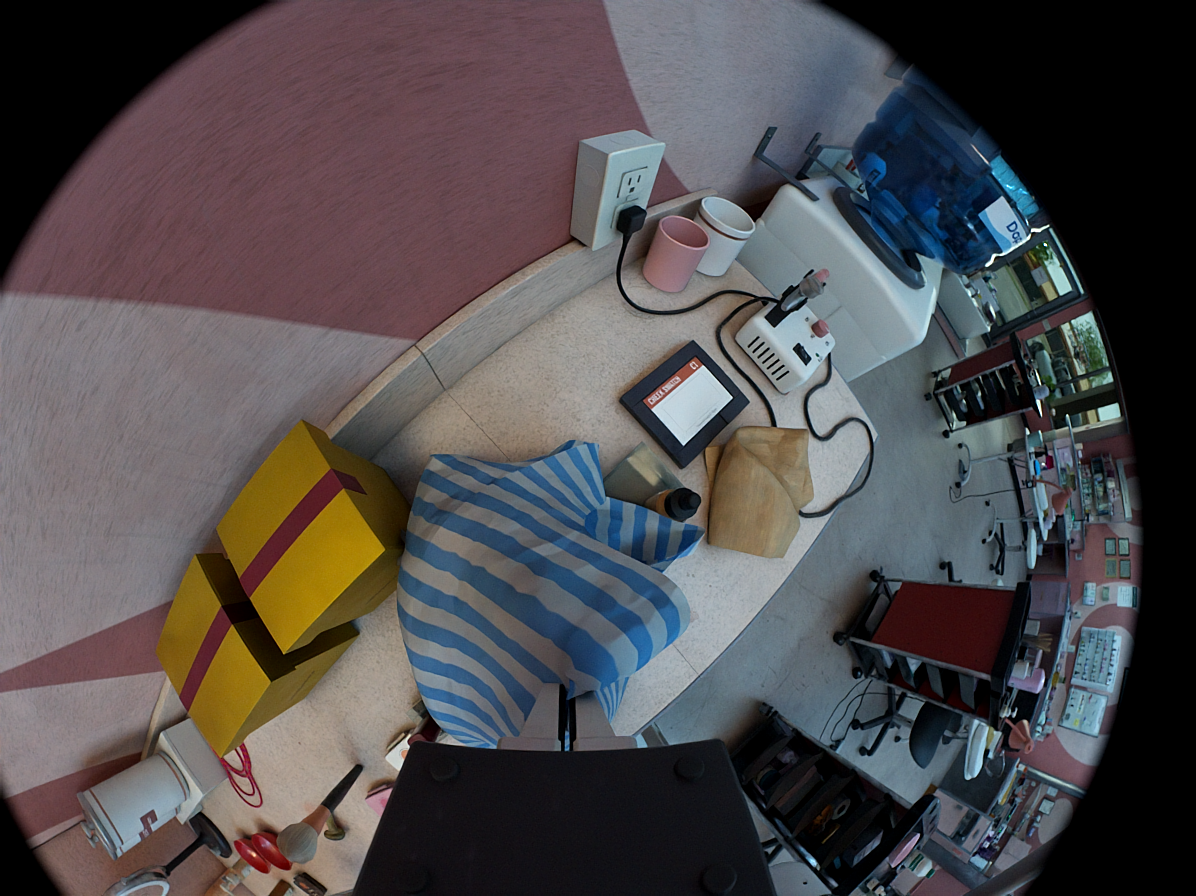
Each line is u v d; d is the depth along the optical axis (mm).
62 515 63
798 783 771
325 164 80
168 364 98
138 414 97
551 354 356
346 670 345
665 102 122
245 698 186
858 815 470
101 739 137
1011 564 1221
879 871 308
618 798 53
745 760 1075
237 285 104
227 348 129
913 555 1193
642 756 62
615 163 159
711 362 343
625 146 150
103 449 82
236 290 106
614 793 55
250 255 95
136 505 128
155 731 256
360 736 343
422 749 65
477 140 117
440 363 302
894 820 412
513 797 55
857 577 1184
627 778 58
